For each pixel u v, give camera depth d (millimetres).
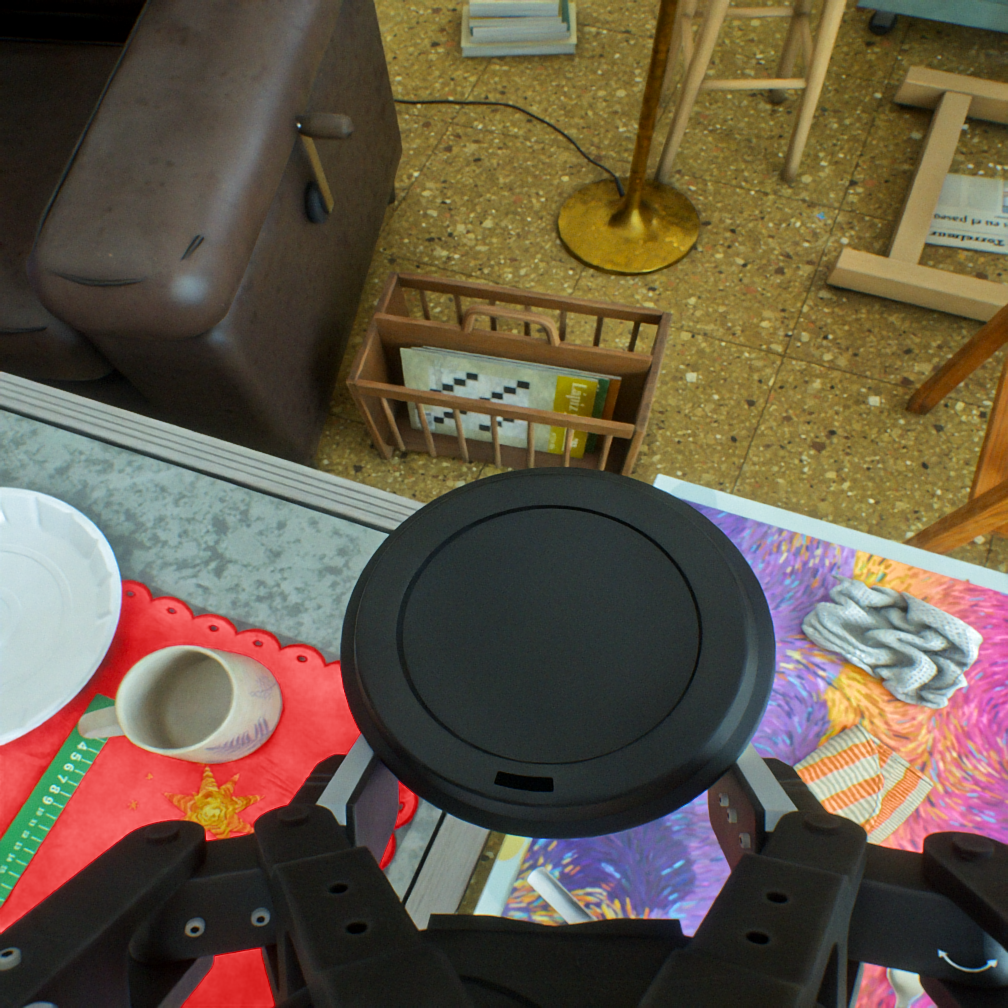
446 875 592
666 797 143
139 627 676
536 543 159
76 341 1004
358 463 1390
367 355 1129
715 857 507
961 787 515
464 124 1684
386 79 1329
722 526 592
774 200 1565
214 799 620
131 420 756
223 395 1008
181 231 803
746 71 1702
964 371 1225
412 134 1680
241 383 979
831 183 1574
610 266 1507
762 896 95
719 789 155
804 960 83
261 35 906
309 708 643
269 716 614
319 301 1168
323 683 650
